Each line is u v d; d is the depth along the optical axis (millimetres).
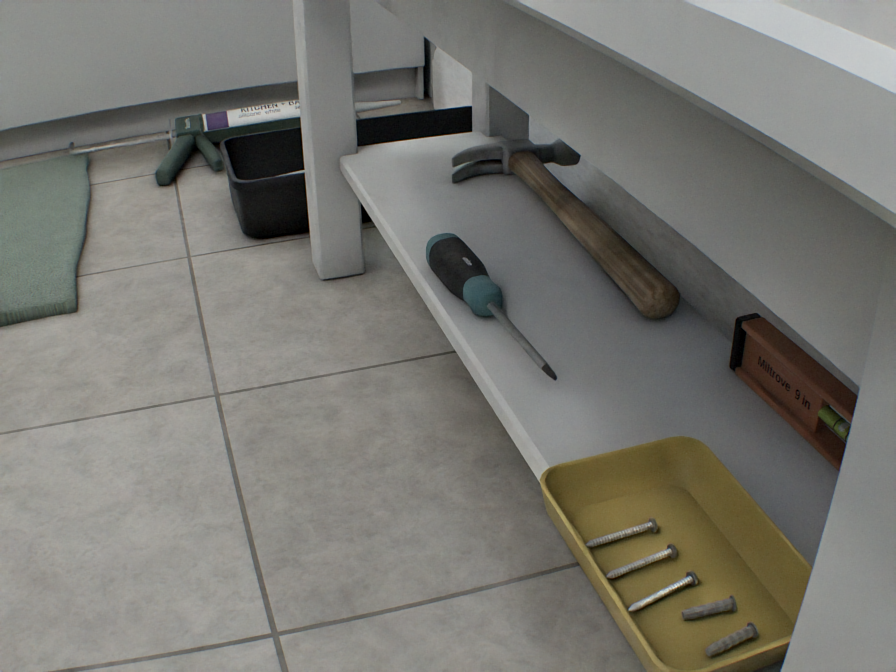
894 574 225
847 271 250
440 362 930
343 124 997
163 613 650
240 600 663
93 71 1435
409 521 737
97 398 883
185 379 910
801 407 585
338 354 945
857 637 243
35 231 1198
